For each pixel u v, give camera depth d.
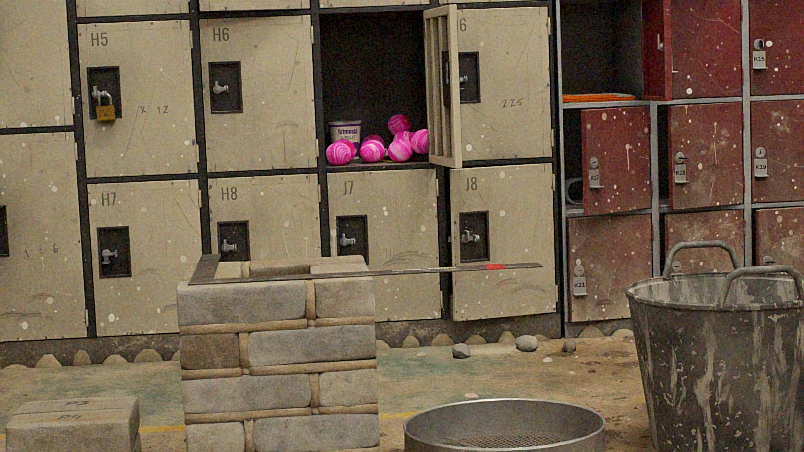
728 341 2.407
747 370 2.415
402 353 3.594
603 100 3.754
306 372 2.338
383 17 3.989
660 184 4.107
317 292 2.326
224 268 2.536
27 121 3.523
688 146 3.611
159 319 3.603
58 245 3.562
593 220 3.654
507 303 3.645
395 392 3.155
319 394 2.344
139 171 3.560
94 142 3.543
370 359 2.350
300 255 3.617
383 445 2.707
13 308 3.568
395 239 3.634
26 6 3.493
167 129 3.556
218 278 2.420
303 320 2.328
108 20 3.514
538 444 2.669
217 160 3.574
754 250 4.152
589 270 3.665
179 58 3.539
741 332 2.398
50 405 2.582
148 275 3.590
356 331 2.337
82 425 2.435
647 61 3.627
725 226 3.692
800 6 3.658
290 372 2.336
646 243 3.688
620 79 3.985
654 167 3.670
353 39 3.988
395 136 3.742
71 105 3.528
